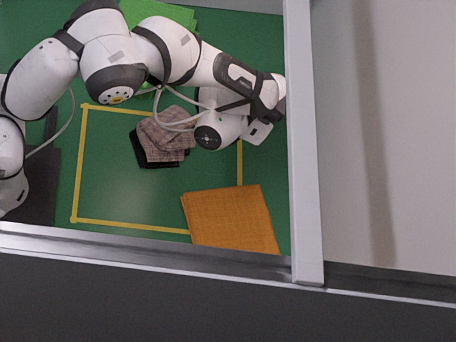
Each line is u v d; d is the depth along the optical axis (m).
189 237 1.811
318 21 1.931
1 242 0.883
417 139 1.324
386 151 1.442
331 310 0.925
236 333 1.097
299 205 0.890
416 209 1.297
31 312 1.141
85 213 1.836
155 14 2.004
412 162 1.332
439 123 1.255
